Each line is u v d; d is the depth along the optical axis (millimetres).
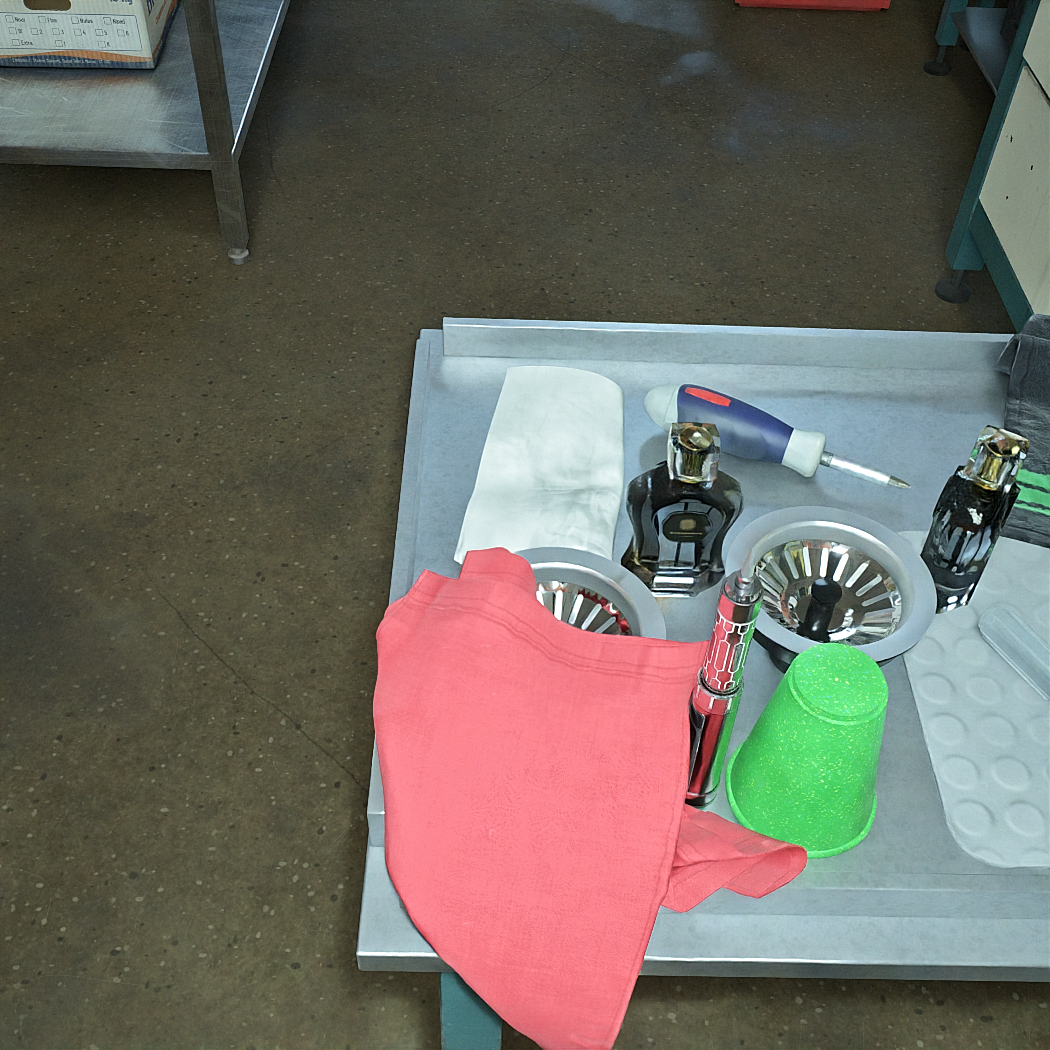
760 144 2334
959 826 674
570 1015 611
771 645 693
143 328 1870
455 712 628
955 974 629
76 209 2093
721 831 632
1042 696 736
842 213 2172
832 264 2058
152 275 1967
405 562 752
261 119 2332
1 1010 1143
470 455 873
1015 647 742
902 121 2418
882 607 723
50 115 1913
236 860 1258
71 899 1222
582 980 607
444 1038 720
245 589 1513
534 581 695
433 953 616
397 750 621
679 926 630
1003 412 928
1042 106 1643
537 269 2017
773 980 1190
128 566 1532
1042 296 1628
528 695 632
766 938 627
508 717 628
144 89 1983
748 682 741
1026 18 1691
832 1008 1173
